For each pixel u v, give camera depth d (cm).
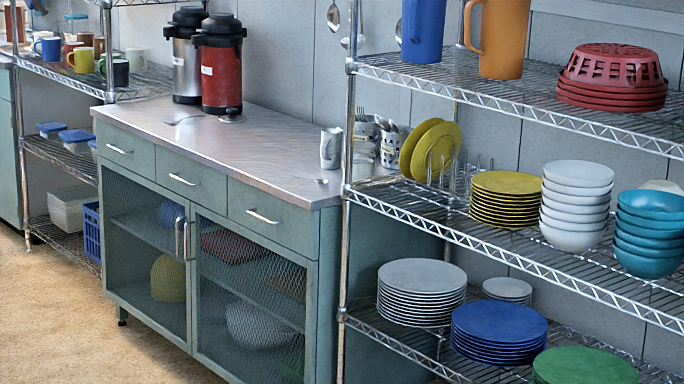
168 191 336.8
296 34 355.7
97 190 486.1
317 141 332.7
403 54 262.4
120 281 393.1
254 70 379.3
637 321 264.8
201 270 330.9
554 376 240.2
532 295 291.6
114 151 362.2
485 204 243.4
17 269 444.8
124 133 353.9
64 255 462.2
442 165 277.4
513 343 252.4
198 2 400.9
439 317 275.3
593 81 216.6
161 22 425.7
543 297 288.5
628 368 243.8
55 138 449.0
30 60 442.8
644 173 255.3
